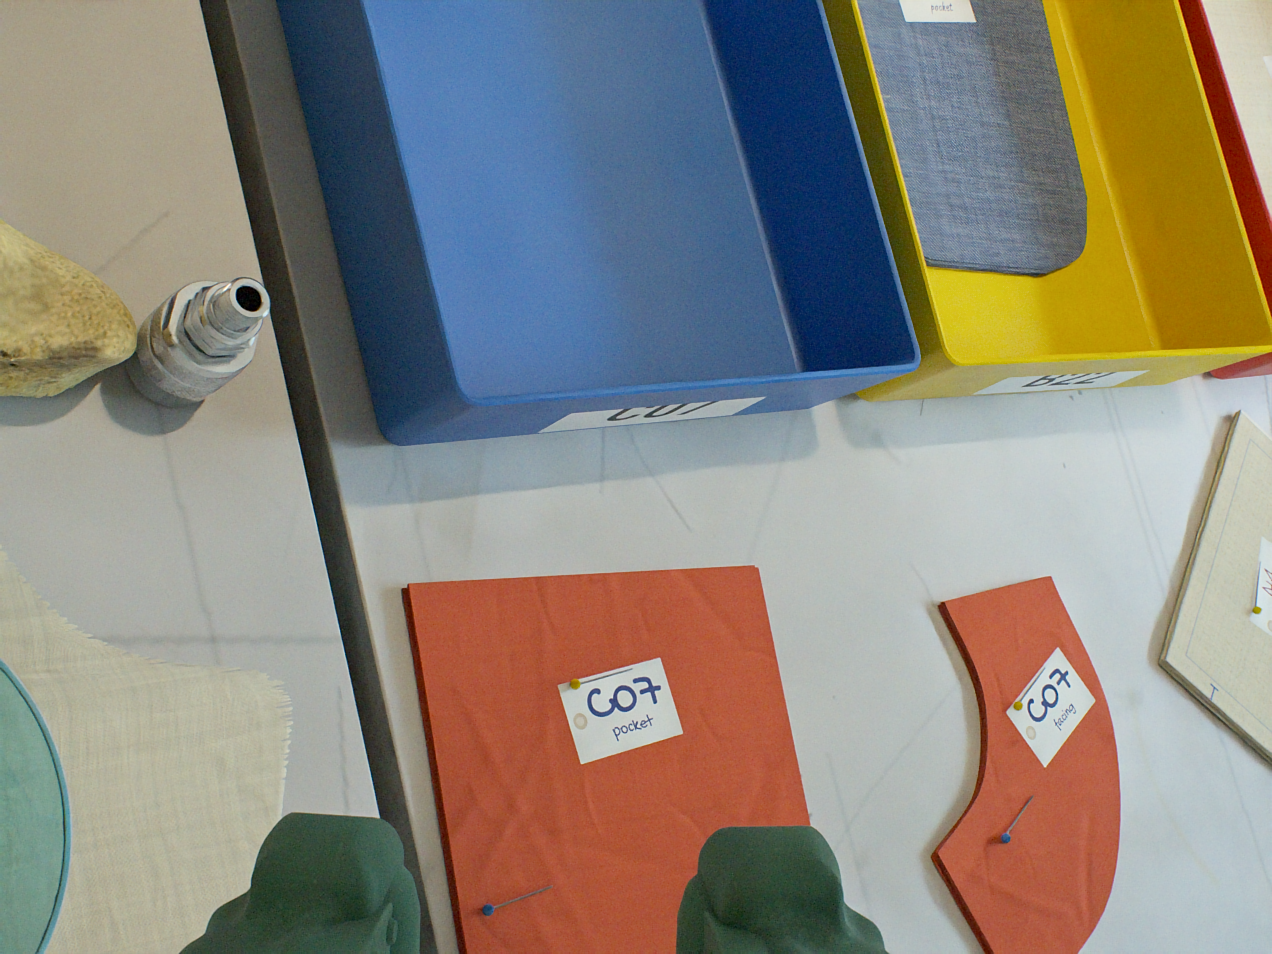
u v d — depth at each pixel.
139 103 0.662
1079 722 0.829
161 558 0.619
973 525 0.834
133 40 0.667
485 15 0.755
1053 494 0.868
